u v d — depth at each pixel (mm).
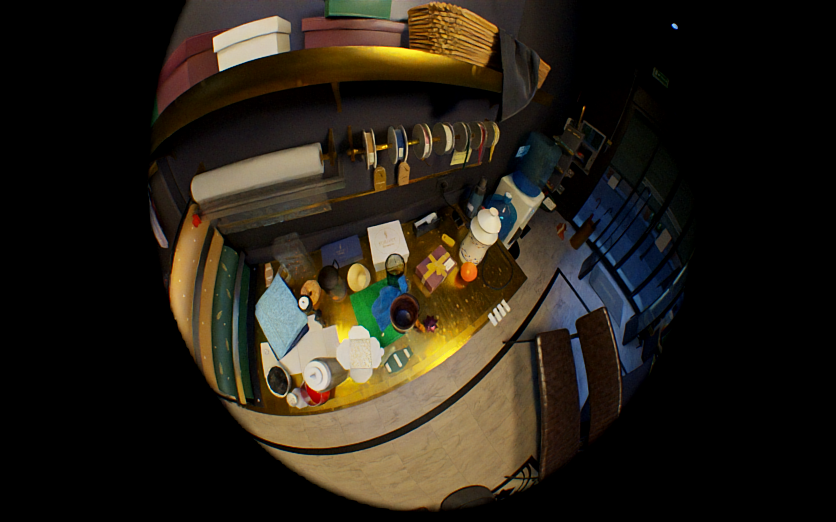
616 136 1455
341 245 636
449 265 662
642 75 845
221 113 208
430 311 561
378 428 526
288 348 309
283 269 500
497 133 645
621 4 745
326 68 160
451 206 960
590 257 1583
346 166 516
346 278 587
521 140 1114
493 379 861
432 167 737
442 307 579
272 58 117
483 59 311
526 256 1822
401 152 447
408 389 790
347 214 649
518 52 344
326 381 205
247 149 298
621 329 819
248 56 128
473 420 618
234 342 167
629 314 914
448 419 634
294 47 267
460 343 480
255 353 233
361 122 467
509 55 302
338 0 170
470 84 281
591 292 1379
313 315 441
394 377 369
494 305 598
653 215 912
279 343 304
